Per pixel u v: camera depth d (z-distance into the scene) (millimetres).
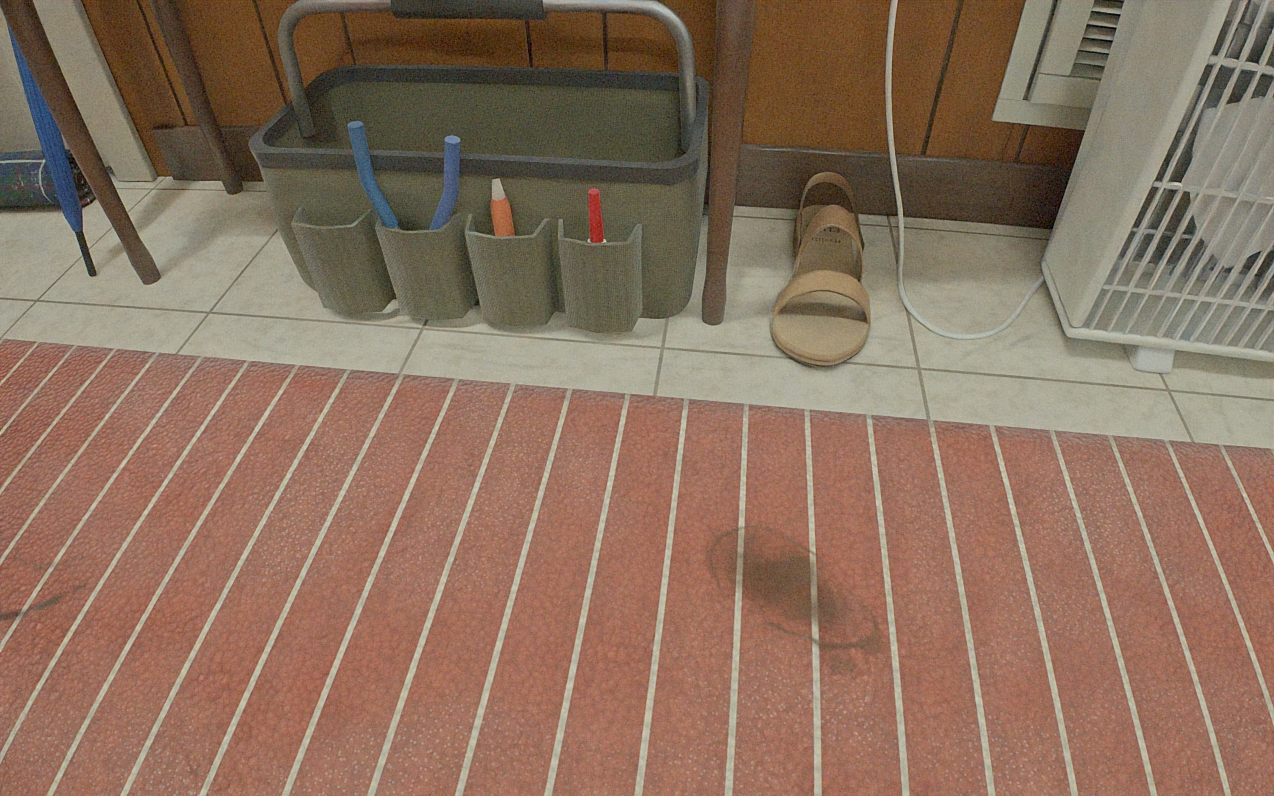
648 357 656
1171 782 386
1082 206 620
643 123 743
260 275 751
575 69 717
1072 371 638
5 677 433
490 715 428
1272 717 407
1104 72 625
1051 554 500
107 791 388
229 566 499
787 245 777
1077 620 463
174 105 833
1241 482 538
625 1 572
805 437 579
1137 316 639
